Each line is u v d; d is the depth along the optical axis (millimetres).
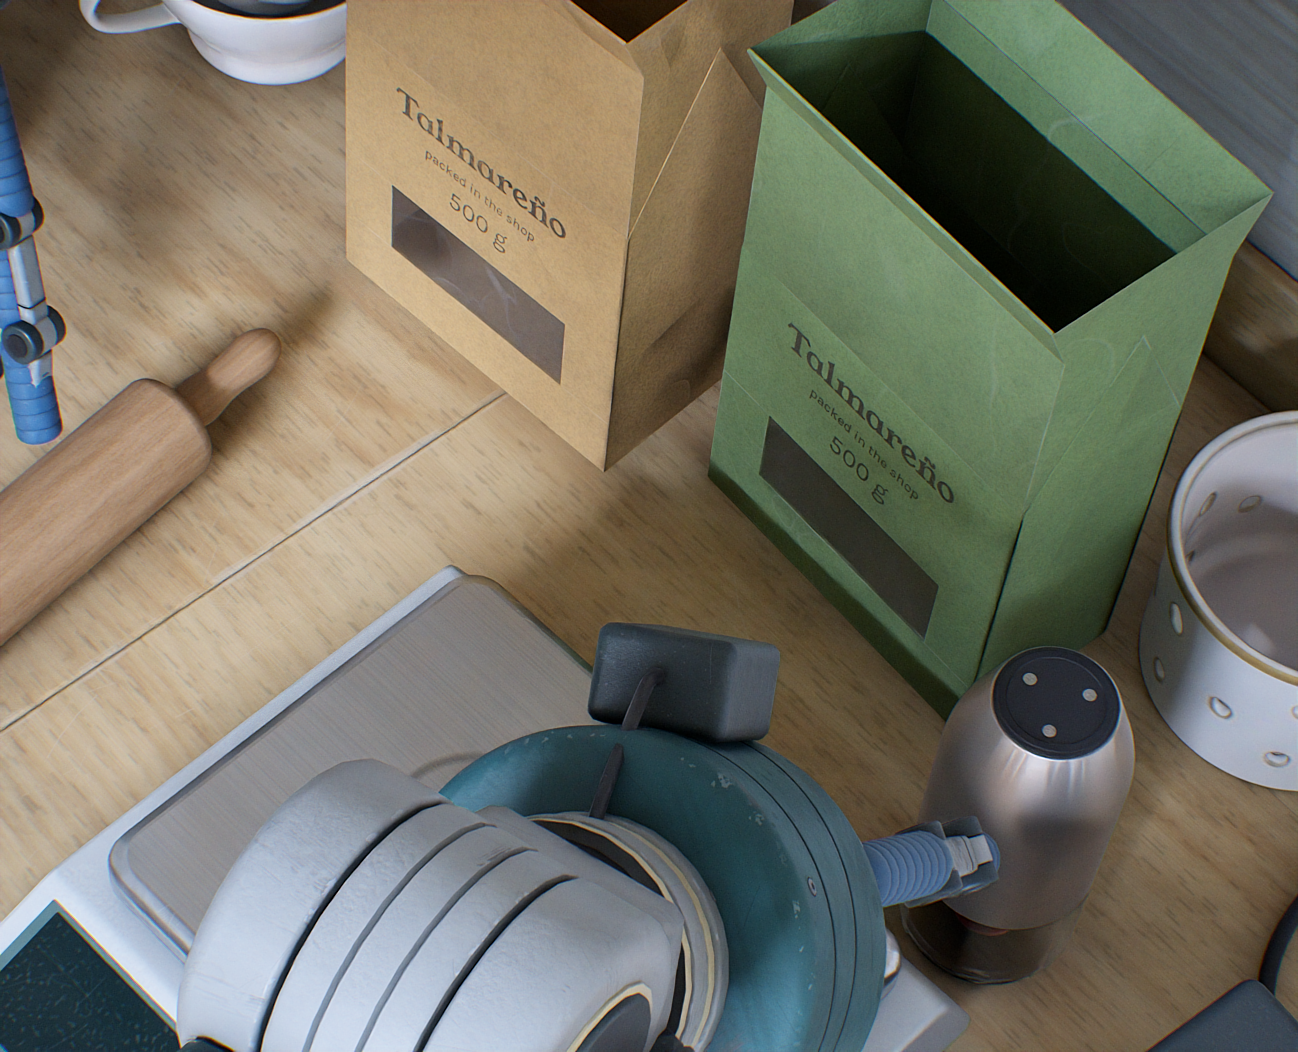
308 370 1200
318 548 1154
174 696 1114
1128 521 1092
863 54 1037
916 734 1129
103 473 1117
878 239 1003
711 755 670
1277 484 1149
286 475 1172
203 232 1234
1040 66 1017
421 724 1013
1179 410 1048
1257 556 1172
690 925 638
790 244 1049
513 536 1164
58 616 1129
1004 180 1063
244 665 1123
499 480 1178
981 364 991
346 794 577
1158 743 1134
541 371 1171
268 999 562
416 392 1198
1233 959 1086
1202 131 981
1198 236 991
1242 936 1091
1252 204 974
